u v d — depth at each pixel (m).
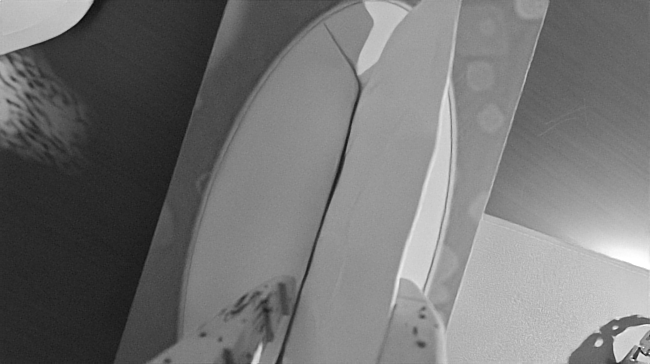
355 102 0.148
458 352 0.202
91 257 0.175
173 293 0.135
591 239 0.214
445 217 0.147
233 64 0.135
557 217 0.210
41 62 0.168
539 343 0.209
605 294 0.214
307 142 0.130
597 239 0.215
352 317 0.098
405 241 0.093
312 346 0.106
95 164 0.173
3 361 0.171
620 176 0.215
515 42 0.148
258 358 0.099
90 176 0.173
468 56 0.145
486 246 0.202
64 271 0.173
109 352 0.178
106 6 0.171
